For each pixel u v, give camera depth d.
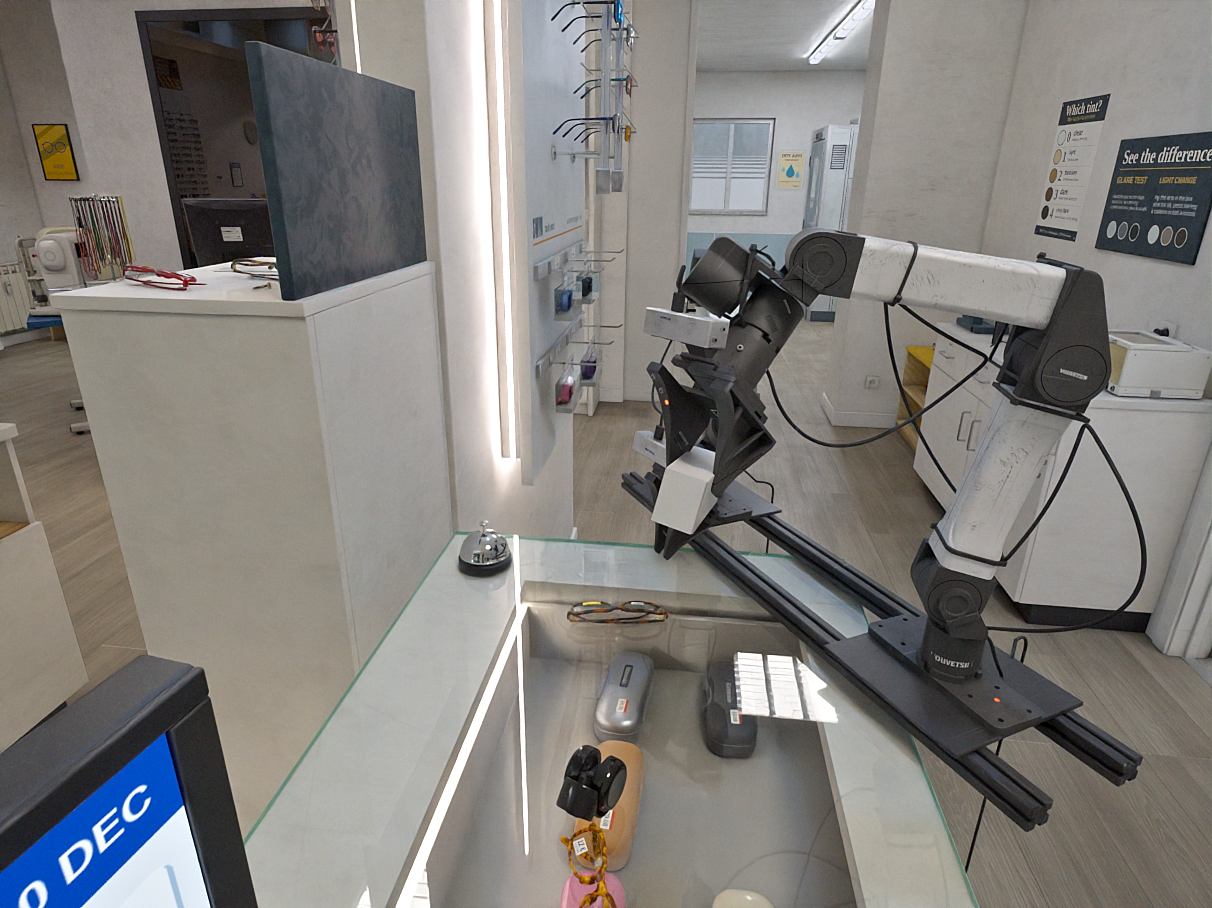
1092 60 3.114
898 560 3.034
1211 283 2.327
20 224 6.743
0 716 1.855
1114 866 1.682
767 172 8.771
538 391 1.752
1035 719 0.753
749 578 1.043
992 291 0.665
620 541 3.175
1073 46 3.281
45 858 0.187
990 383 2.870
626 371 5.125
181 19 4.351
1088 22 3.163
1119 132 2.884
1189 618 2.379
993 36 3.843
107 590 2.768
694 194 8.994
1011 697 0.781
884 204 4.204
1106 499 2.396
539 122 1.601
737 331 0.710
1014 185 3.814
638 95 4.486
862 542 3.183
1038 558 2.501
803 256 0.670
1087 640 2.513
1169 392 2.279
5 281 6.521
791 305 0.711
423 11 1.147
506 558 1.126
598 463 4.042
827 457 4.157
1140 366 2.263
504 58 1.472
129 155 4.707
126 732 0.205
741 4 5.190
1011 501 0.730
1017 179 3.782
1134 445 2.322
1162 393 2.283
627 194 4.676
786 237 8.918
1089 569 2.490
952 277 0.667
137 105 4.585
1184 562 2.364
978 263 0.660
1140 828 1.782
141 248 4.925
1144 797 1.872
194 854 0.239
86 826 0.198
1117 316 2.830
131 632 2.515
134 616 2.606
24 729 1.926
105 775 0.200
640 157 4.612
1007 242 3.861
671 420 0.742
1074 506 2.419
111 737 0.202
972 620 0.760
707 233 9.027
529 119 1.506
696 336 0.640
